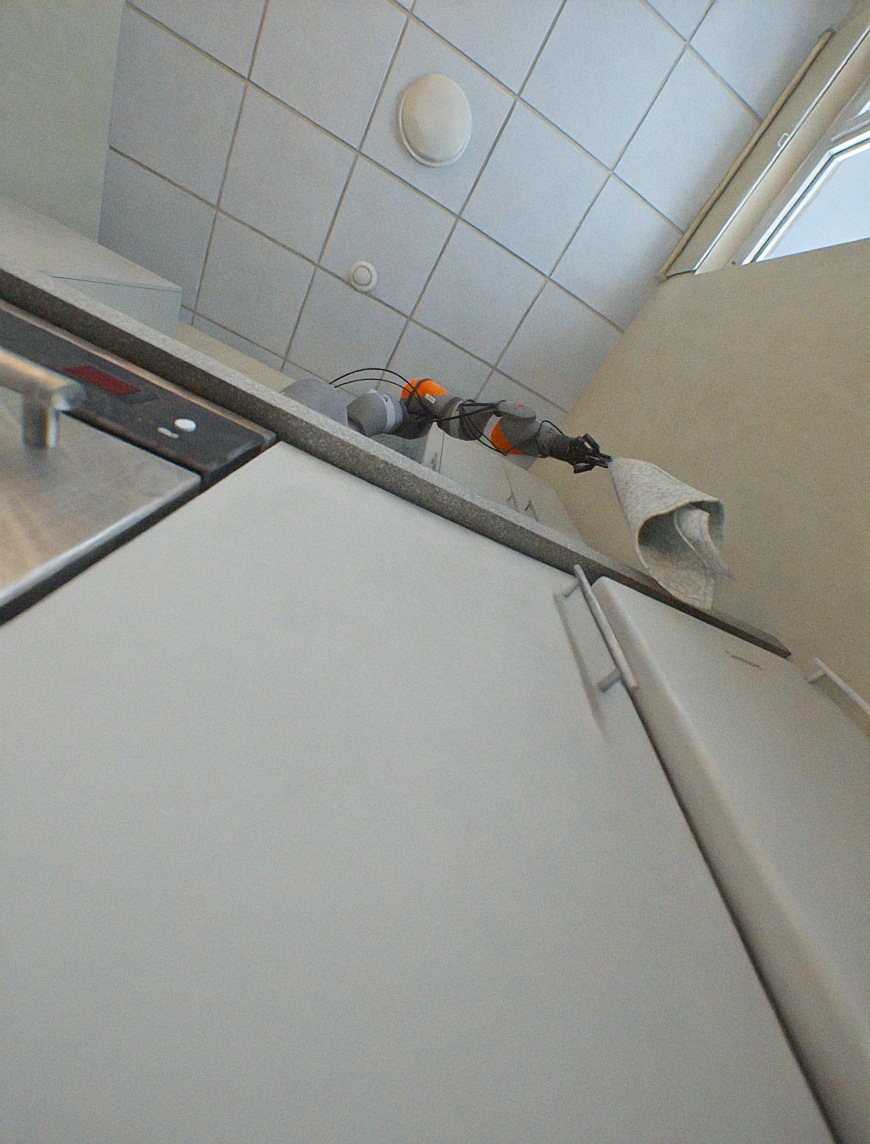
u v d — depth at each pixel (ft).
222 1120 0.262
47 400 0.612
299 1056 0.304
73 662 0.462
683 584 1.703
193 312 5.991
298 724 0.552
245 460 1.089
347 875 0.429
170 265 5.618
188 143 4.889
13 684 0.411
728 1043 0.461
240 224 5.391
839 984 0.507
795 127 4.167
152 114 4.717
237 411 1.240
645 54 4.545
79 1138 0.231
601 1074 0.383
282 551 0.847
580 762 0.763
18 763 0.363
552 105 4.802
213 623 0.615
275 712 0.549
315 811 0.469
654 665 1.083
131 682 0.480
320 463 1.291
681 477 3.495
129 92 4.595
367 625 0.797
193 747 0.458
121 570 0.601
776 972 0.557
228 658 0.579
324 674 0.646
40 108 3.984
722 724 0.977
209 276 5.716
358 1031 0.332
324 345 6.289
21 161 4.066
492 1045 0.365
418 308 6.049
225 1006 0.307
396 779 0.556
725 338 3.796
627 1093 0.379
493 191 5.280
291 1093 0.286
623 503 2.133
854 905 0.649
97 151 4.779
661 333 5.096
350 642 0.736
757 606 2.297
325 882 0.414
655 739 0.950
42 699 0.415
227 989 0.315
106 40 4.229
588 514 4.716
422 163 5.067
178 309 4.692
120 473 0.732
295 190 5.208
